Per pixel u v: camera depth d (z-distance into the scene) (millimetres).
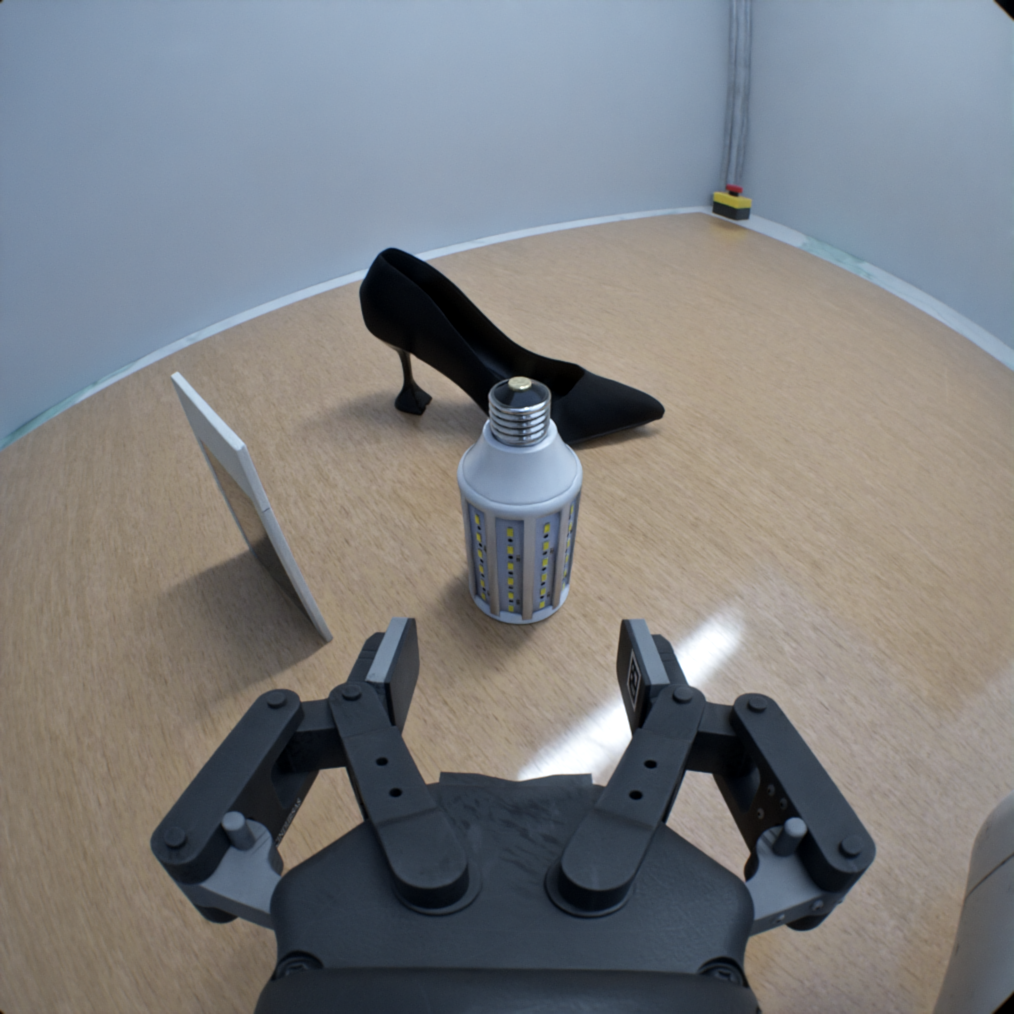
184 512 363
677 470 380
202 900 68
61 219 394
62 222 397
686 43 732
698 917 60
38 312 438
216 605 302
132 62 322
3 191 308
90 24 239
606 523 344
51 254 410
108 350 540
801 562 313
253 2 357
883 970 120
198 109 426
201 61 381
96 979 116
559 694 260
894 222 766
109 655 269
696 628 284
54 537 345
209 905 69
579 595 305
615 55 688
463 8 510
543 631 288
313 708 121
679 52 742
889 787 197
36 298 426
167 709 247
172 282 552
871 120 662
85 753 218
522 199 804
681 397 449
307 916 61
